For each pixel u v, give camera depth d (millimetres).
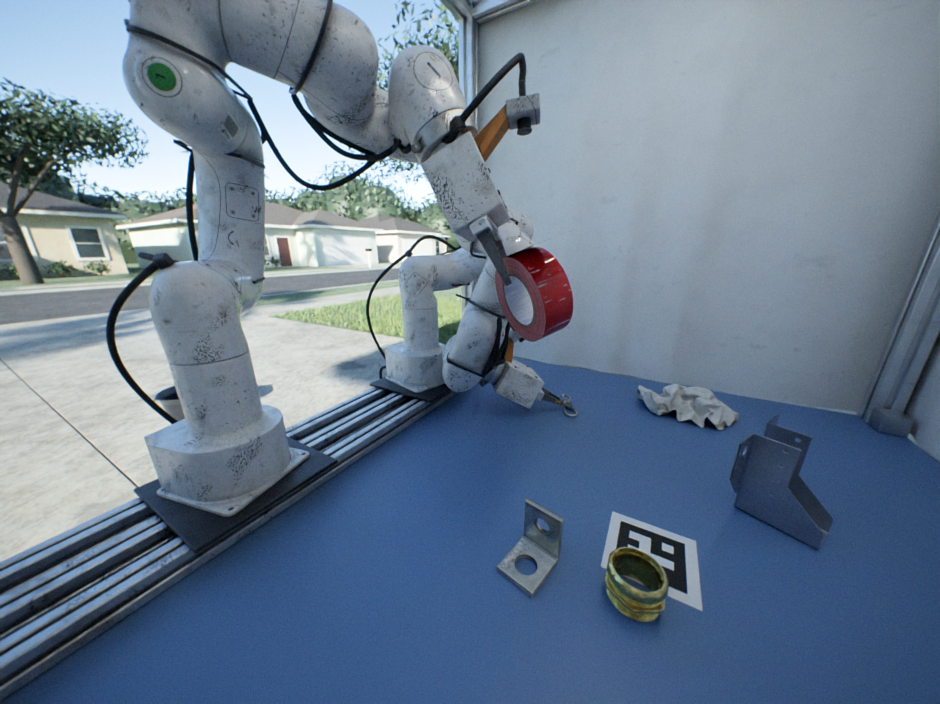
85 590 324
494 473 503
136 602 312
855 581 336
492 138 363
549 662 272
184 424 433
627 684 258
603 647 282
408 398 731
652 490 465
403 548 377
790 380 713
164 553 341
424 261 682
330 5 302
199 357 361
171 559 333
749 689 254
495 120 358
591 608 313
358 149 434
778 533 393
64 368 3082
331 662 273
